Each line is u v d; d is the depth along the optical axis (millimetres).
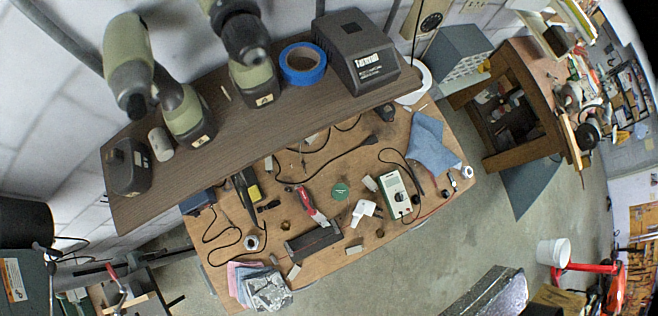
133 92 173
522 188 1552
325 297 1500
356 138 748
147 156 388
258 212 712
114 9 178
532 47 810
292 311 1489
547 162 1578
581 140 633
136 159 346
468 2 452
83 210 593
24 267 211
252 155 396
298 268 664
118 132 414
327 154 742
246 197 619
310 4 364
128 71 166
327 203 719
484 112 1463
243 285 657
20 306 150
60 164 348
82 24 158
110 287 609
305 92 411
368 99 406
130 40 168
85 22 159
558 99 729
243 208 723
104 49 165
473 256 1498
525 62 785
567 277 1354
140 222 384
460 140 1641
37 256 267
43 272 268
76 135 327
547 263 1272
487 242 1508
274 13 355
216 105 412
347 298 1494
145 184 369
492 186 1576
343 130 743
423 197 713
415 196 690
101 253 1173
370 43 343
